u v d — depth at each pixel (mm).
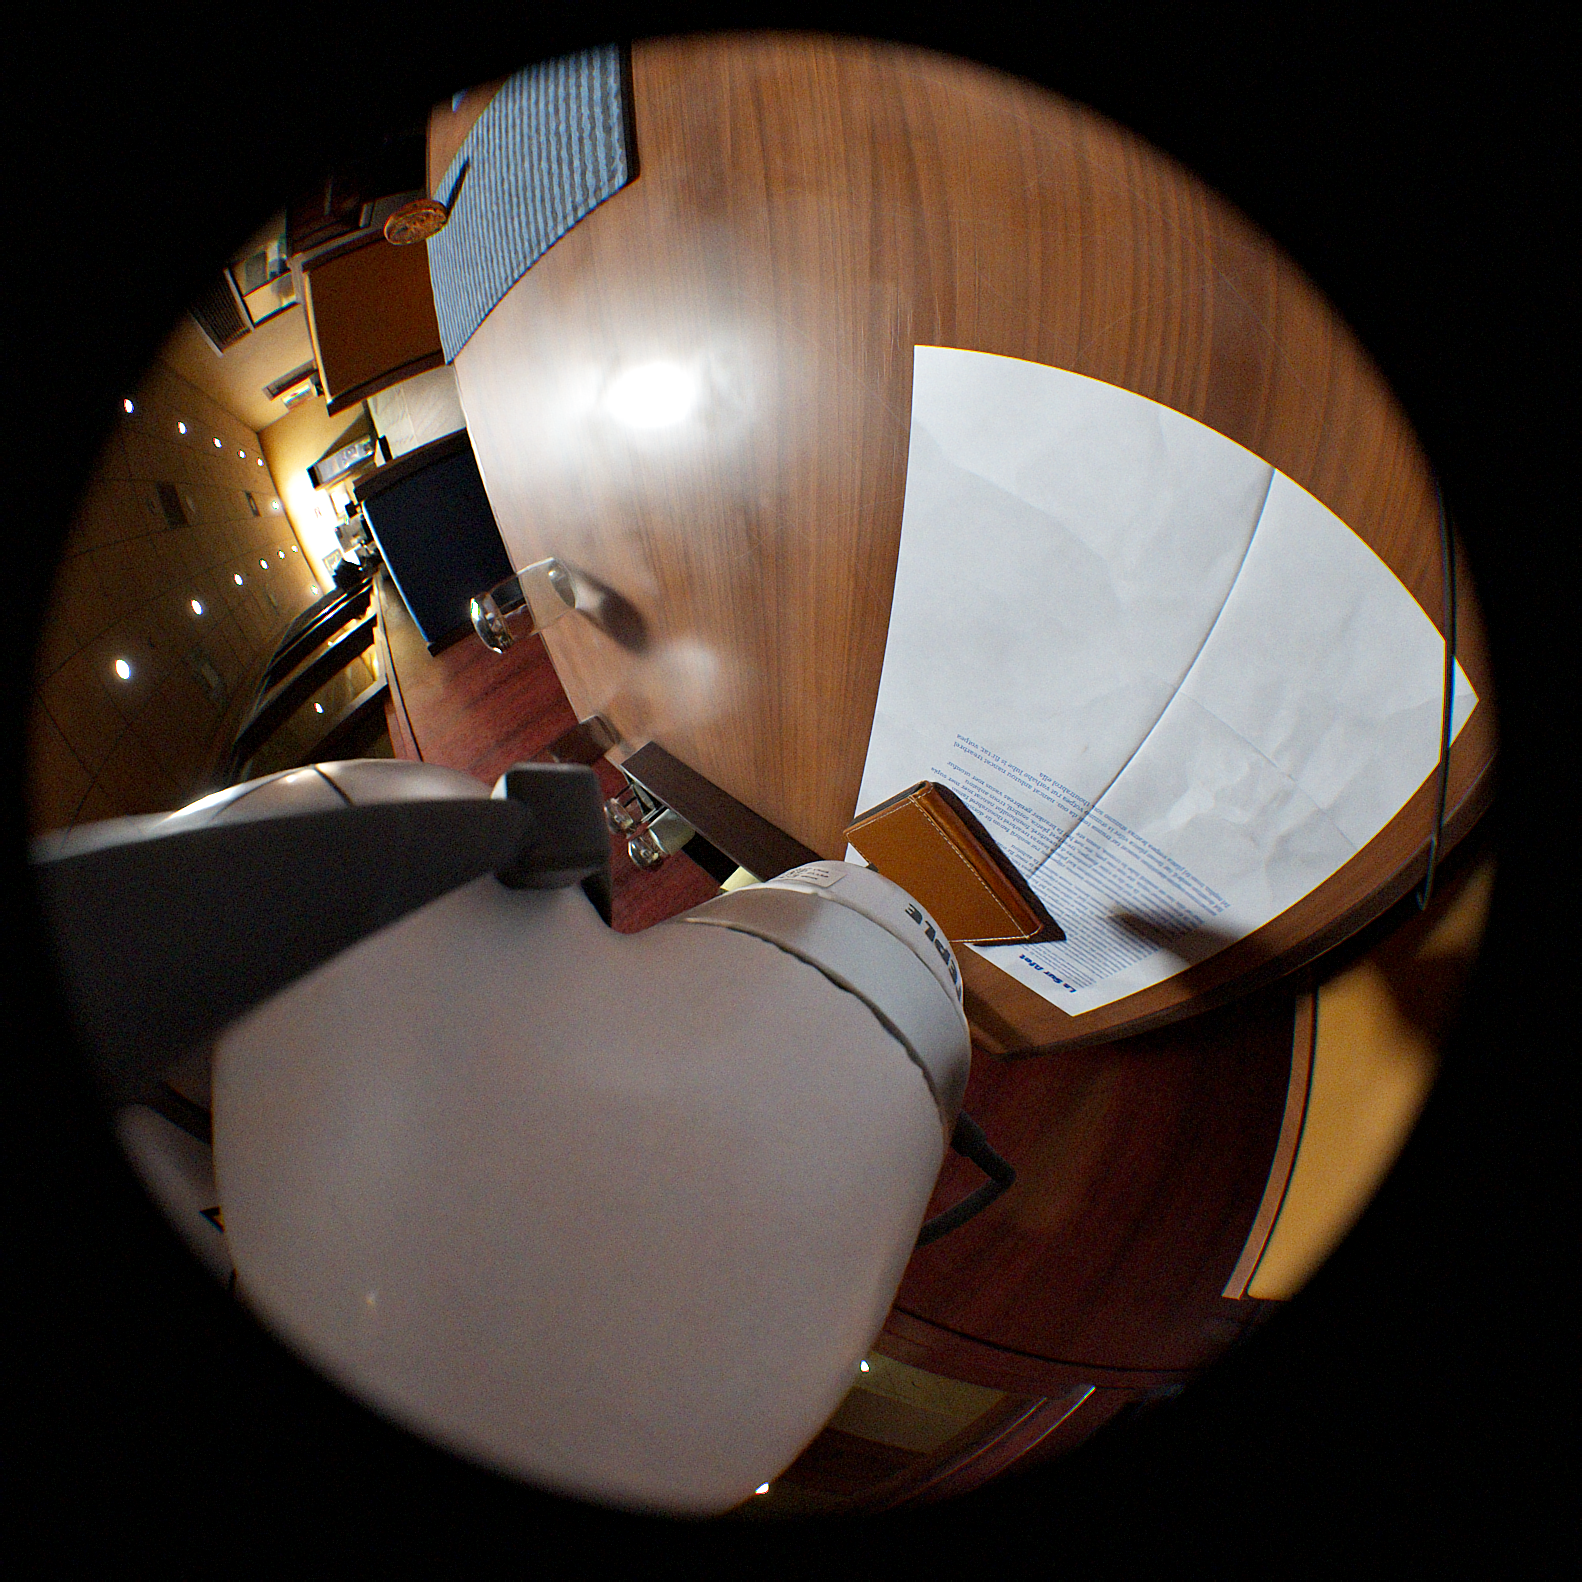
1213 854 93
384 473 432
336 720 981
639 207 58
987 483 92
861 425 104
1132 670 93
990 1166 70
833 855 310
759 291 81
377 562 2378
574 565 309
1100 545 80
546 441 217
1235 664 64
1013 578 107
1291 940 67
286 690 1326
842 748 224
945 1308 185
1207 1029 327
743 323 95
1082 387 54
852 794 244
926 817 188
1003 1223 253
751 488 152
